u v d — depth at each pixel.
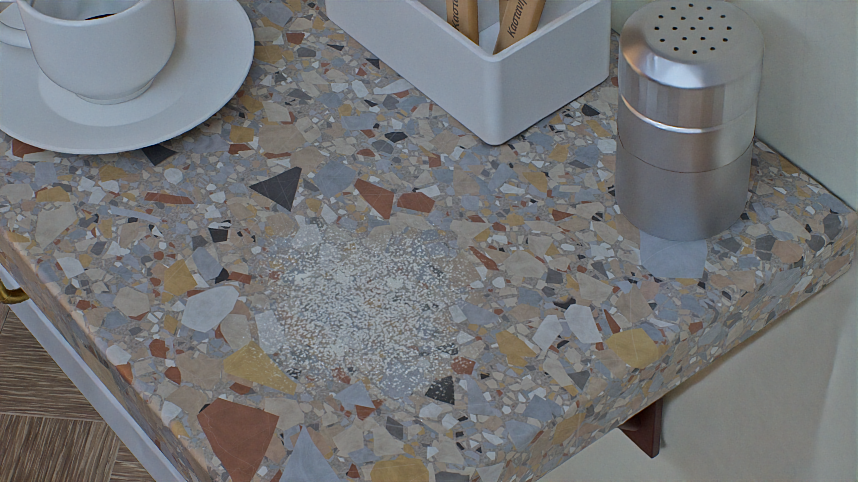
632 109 0.735
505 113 0.799
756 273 0.757
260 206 0.794
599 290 0.754
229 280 0.766
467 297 0.755
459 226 0.781
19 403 2.079
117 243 0.783
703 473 1.008
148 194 0.801
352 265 0.769
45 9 0.830
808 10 0.748
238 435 0.713
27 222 0.793
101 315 0.756
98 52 0.793
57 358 2.096
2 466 2.021
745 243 0.768
